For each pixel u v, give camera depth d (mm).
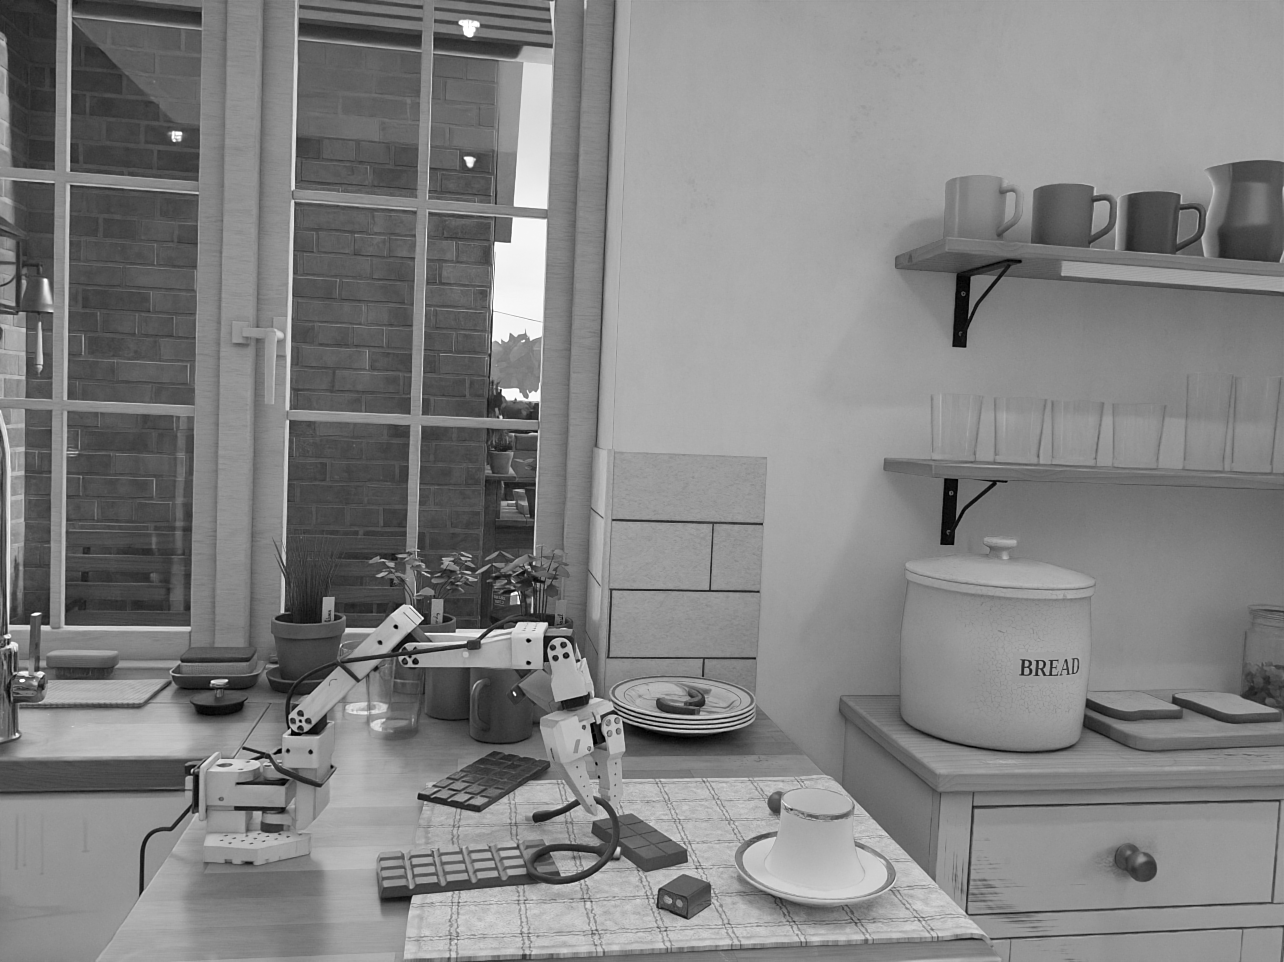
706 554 1507
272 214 1594
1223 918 1324
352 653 932
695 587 1507
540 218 1675
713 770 1226
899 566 1565
